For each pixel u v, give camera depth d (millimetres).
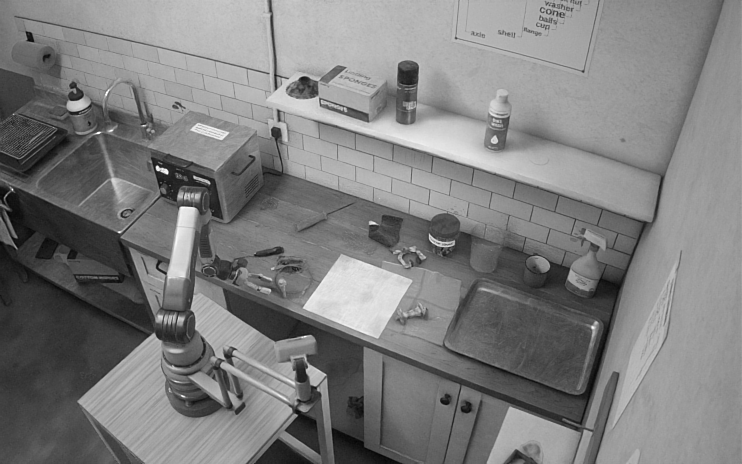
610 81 1745
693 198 1150
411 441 2412
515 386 1913
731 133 934
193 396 1873
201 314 2209
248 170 2398
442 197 2314
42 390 2859
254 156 2357
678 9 1519
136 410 1927
